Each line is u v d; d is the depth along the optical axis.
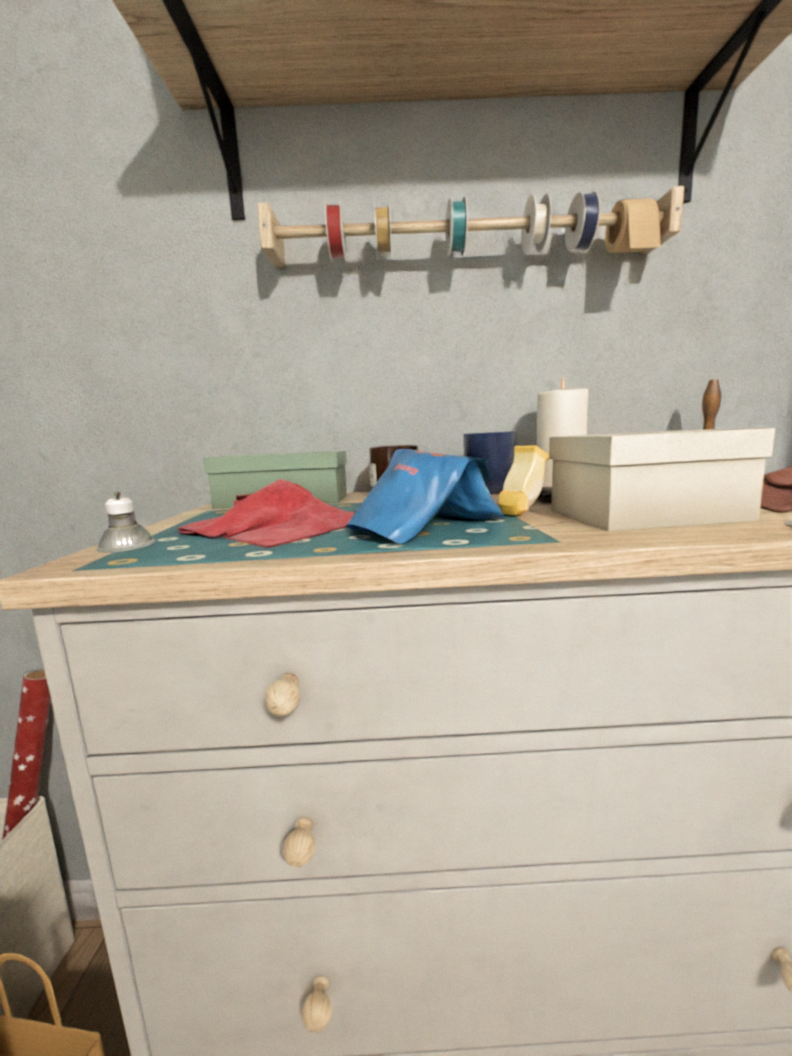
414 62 0.619
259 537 0.442
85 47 0.668
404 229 0.668
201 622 0.365
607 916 0.435
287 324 0.752
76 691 0.375
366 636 0.371
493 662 0.378
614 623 0.374
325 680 0.378
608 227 0.698
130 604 0.361
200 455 0.791
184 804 0.399
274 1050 0.460
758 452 0.407
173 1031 0.452
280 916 0.426
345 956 0.438
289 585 0.346
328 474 0.659
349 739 0.390
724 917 0.439
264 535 0.450
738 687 0.389
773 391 0.792
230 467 0.656
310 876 0.418
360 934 0.433
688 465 0.405
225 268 0.733
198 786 0.396
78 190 0.705
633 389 0.786
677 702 0.390
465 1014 0.456
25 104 0.681
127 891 0.417
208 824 0.404
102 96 0.681
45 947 0.852
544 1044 0.468
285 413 0.780
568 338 0.767
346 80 0.644
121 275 0.731
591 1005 0.458
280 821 0.405
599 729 0.394
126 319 0.744
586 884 0.427
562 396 0.678
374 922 0.430
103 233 0.718
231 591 0.346
